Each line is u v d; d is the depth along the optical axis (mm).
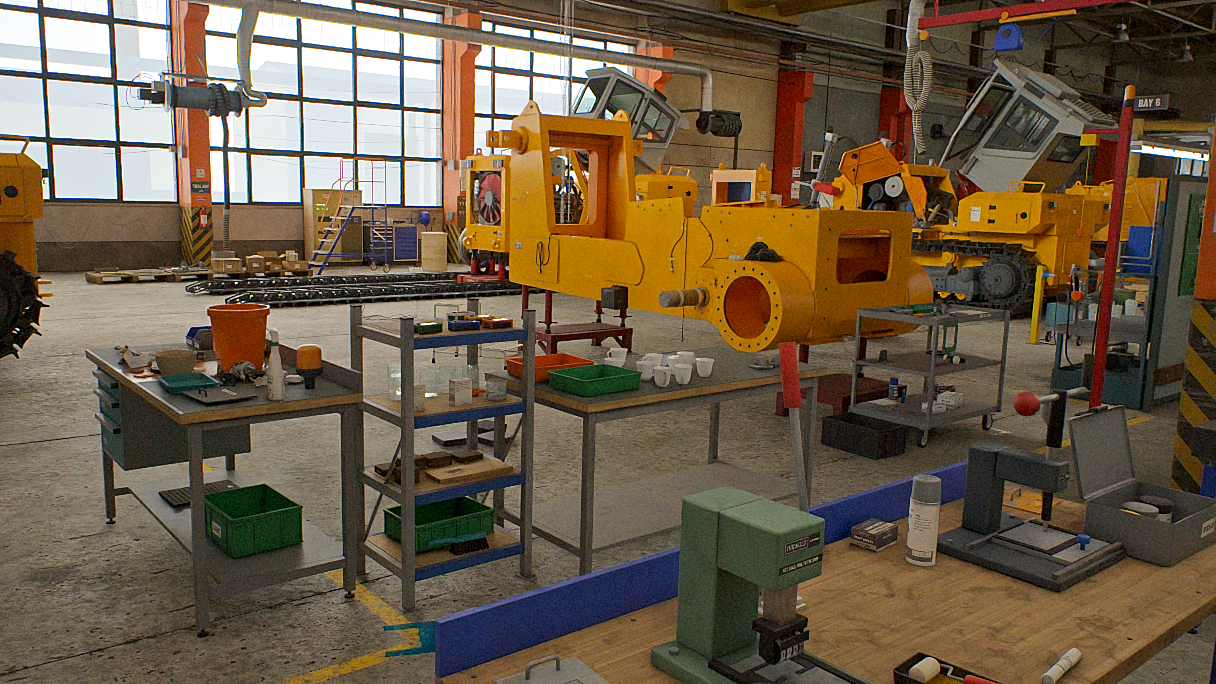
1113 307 12241
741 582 1614
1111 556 2148
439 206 22375
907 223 7487
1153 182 19017
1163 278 7745
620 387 4105
